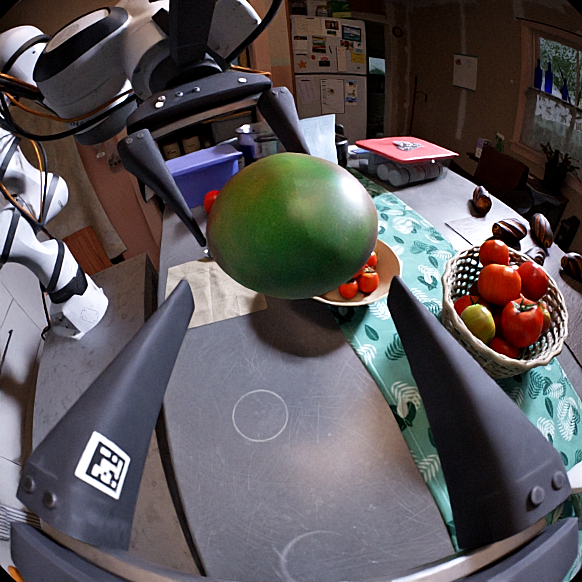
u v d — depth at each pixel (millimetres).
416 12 1396
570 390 211
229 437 254
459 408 50
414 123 2495
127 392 54
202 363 322
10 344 657
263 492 210
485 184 1023
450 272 293
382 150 604
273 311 375
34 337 856
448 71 1637
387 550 151
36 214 345
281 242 107
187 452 240
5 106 106
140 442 54
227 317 371
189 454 238
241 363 320
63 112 150
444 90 1836
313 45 1277
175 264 471
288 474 223
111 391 51
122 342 514
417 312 79
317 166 119
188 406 280
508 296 250
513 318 226
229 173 786
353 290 349
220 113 175
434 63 1721
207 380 304
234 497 206
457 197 603
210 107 163
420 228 497
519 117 1227
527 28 542
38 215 352
